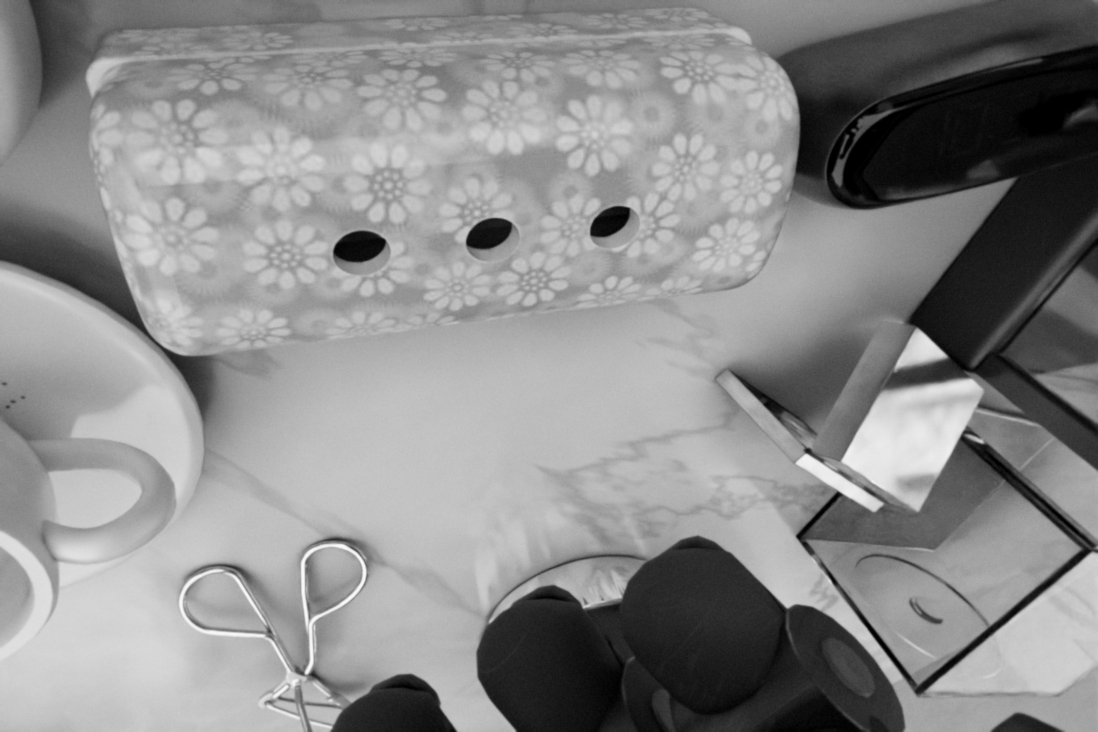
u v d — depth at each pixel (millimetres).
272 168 135
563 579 300
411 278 152
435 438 249
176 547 250
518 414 252
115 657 274
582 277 163
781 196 163
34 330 181
